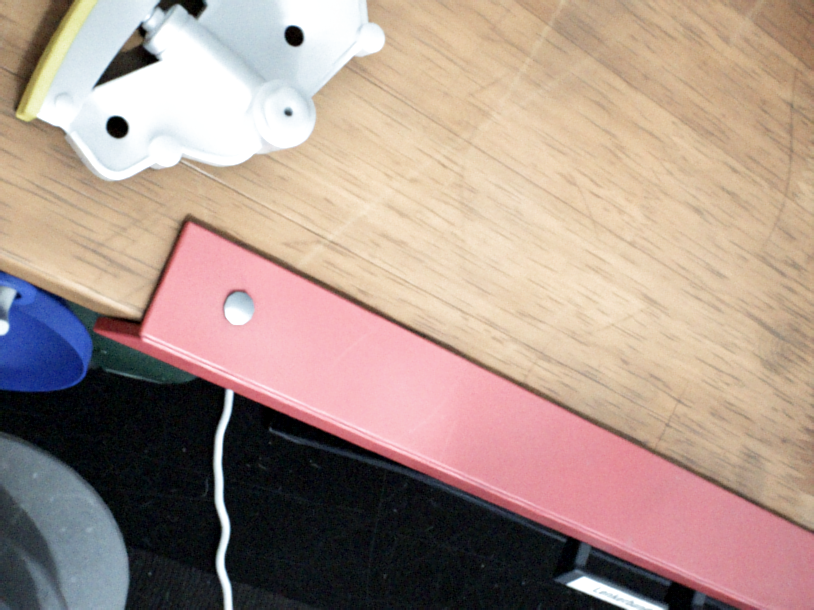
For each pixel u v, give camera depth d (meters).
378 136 0.327
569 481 0.366
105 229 0.290
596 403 0.373
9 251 0.278
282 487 1.270
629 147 0.374
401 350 0.332
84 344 0.683
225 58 0.289
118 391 1.171
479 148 0.345
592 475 0.370
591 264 0.369
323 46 0.308
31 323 0.745
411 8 0.330
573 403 0.368
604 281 0.372
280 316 0.312
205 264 0.300
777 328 0.413
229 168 0.305
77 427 1.152
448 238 0.341
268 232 0.312
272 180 0.312
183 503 1.213
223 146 0.295
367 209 0.327
